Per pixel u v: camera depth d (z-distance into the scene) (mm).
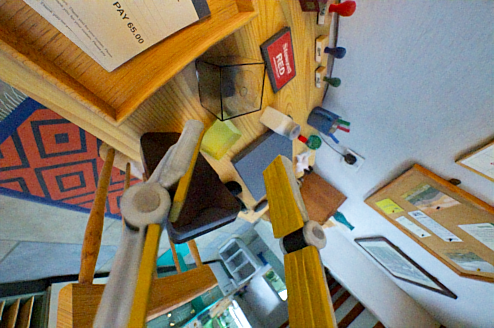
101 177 353
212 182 188
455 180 324
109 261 1362
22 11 91
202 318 1598
